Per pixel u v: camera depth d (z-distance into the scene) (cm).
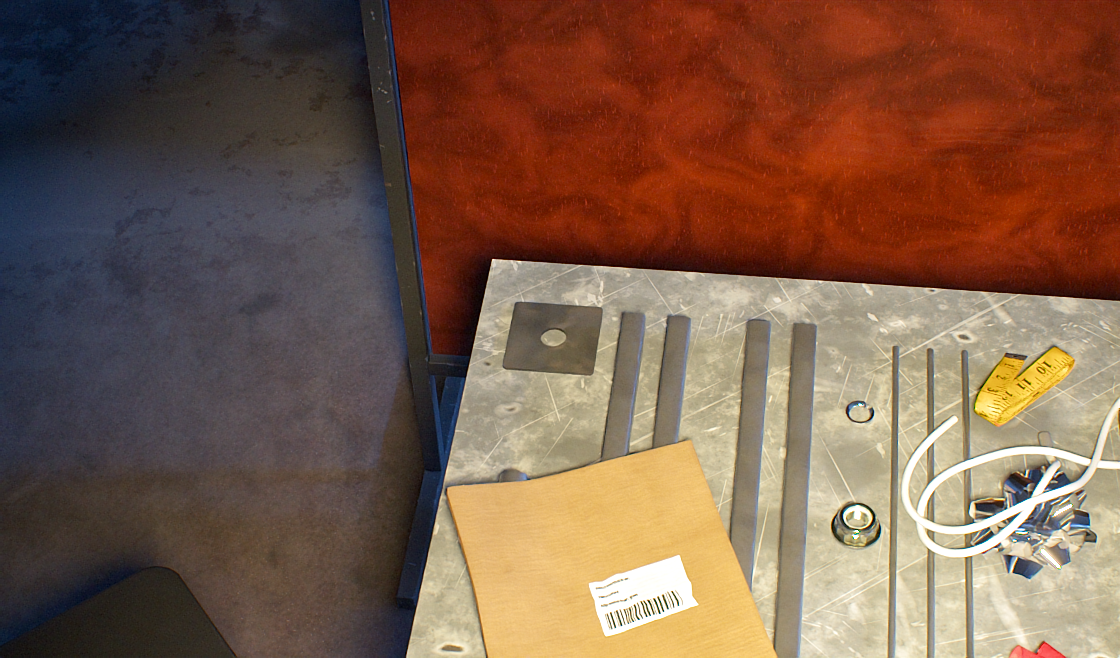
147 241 292.9
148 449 263.6
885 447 155.2
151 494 258.0
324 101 314.5
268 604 244.6
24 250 292.8
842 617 143.9
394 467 259.6
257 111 313.5
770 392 159.9
